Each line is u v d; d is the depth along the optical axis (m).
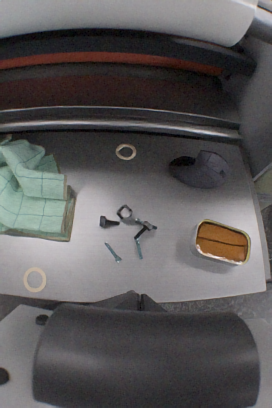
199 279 0.308
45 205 0.312
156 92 0.448
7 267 0.280
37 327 0.063
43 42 0.308
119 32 0.325
